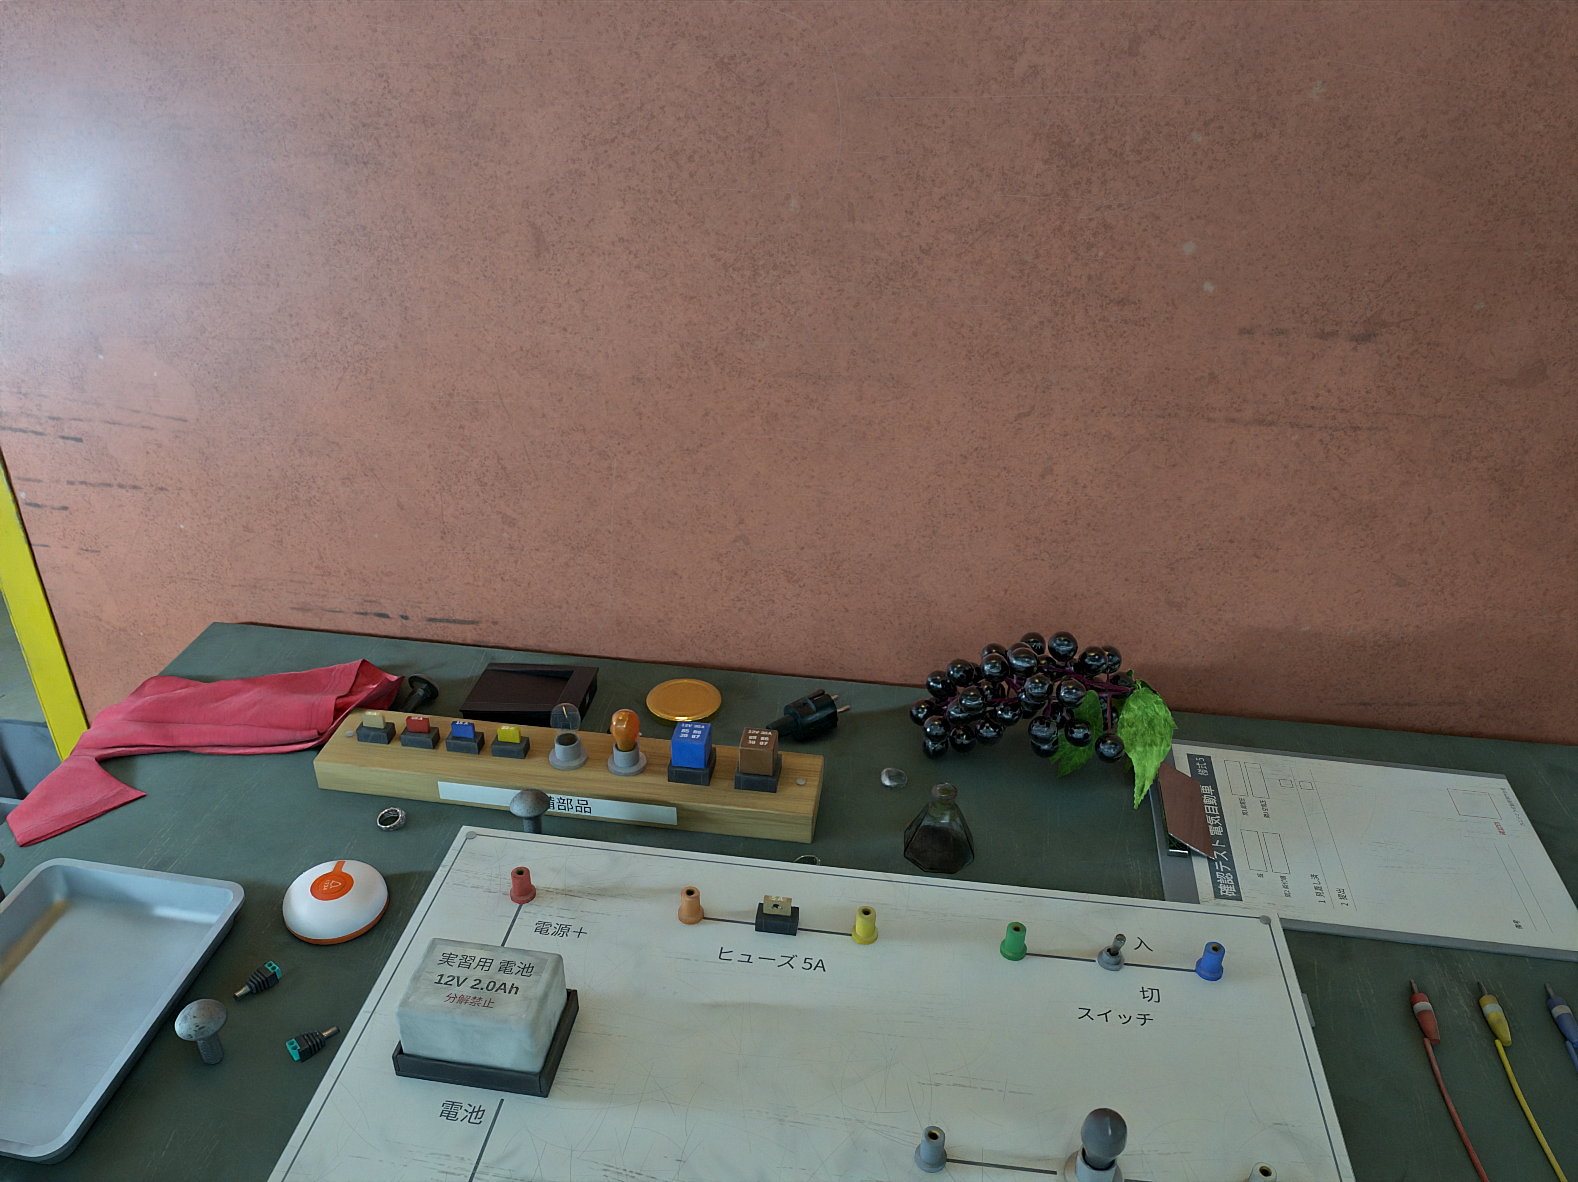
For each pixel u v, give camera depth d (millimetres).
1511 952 846
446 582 1171
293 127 967
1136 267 934
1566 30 808
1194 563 1053
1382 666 1078
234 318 1060
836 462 1052
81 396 1122
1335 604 1054
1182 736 1079
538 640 1190
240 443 1124
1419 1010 790
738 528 1097
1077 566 1070
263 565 1191
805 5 872
